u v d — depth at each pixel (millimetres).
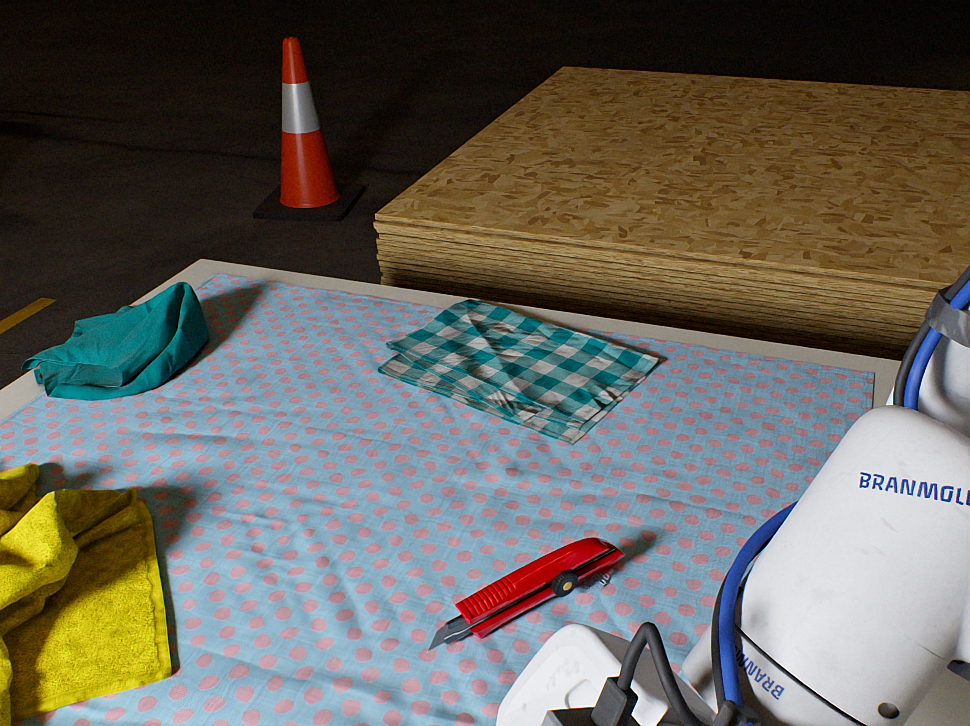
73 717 642
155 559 771
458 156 2029
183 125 3784
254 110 3948
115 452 911
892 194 1767
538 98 2418
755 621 347
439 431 927
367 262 2577
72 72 4652
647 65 4445
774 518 387
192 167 3322
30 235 2814
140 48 5099
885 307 1482
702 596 725
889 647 325
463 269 1731
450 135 3566
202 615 722
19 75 4631
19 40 5392
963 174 1851
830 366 1014
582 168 1940
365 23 5527
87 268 2594
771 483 843
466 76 4353
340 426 940
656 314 1635
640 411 948
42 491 861
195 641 698
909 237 1592
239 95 4169
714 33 5029
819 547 341
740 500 823
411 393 990
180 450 911
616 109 2311
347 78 4382
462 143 3476
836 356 1034
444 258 1731
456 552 776
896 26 5072
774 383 988
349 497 841
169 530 809
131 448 916
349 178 3175
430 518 814
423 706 641
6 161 3444
